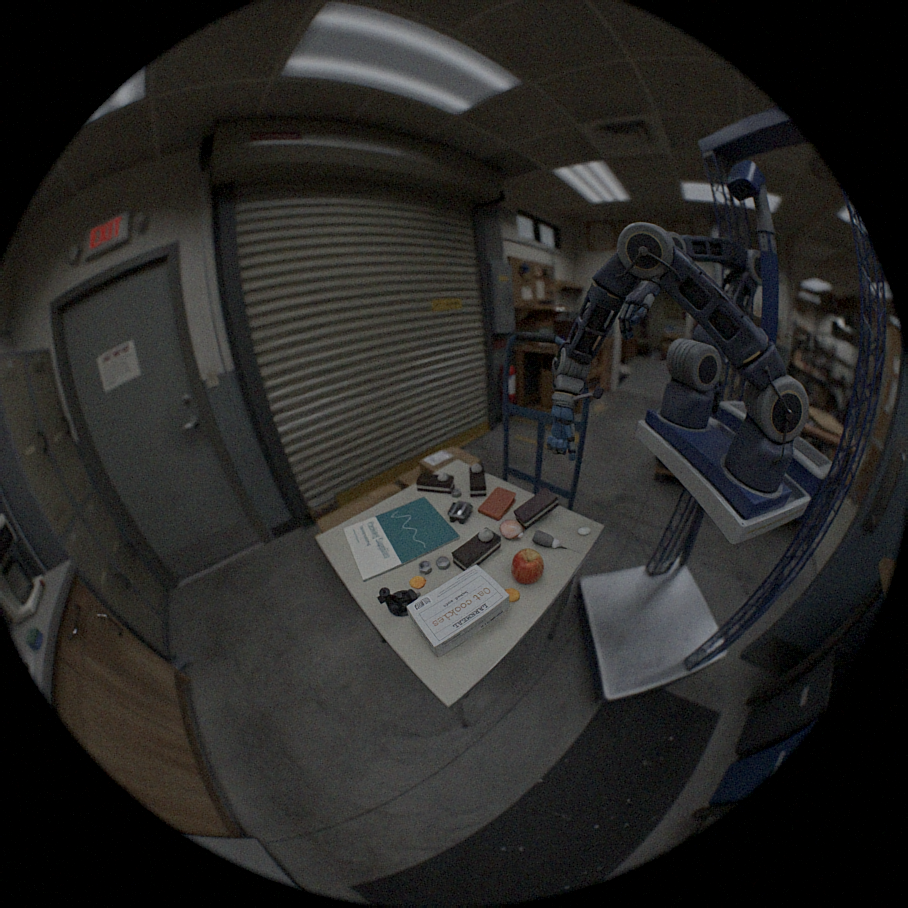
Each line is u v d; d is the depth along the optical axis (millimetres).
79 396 639
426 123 1074
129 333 819
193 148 550
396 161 1218
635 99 470
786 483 287
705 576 977
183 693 564
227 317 1192
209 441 1338
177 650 795
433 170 1400
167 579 1158
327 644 1040
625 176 1505
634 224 282
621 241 317
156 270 817
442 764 534
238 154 656
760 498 255
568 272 3486
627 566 1232
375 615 517
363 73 509
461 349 2420
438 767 523
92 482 727
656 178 1334
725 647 437
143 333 887
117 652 320
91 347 643
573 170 1640
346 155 1025
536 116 935
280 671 870
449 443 2627
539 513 699
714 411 1344
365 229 1514
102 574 551
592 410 3231
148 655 493
